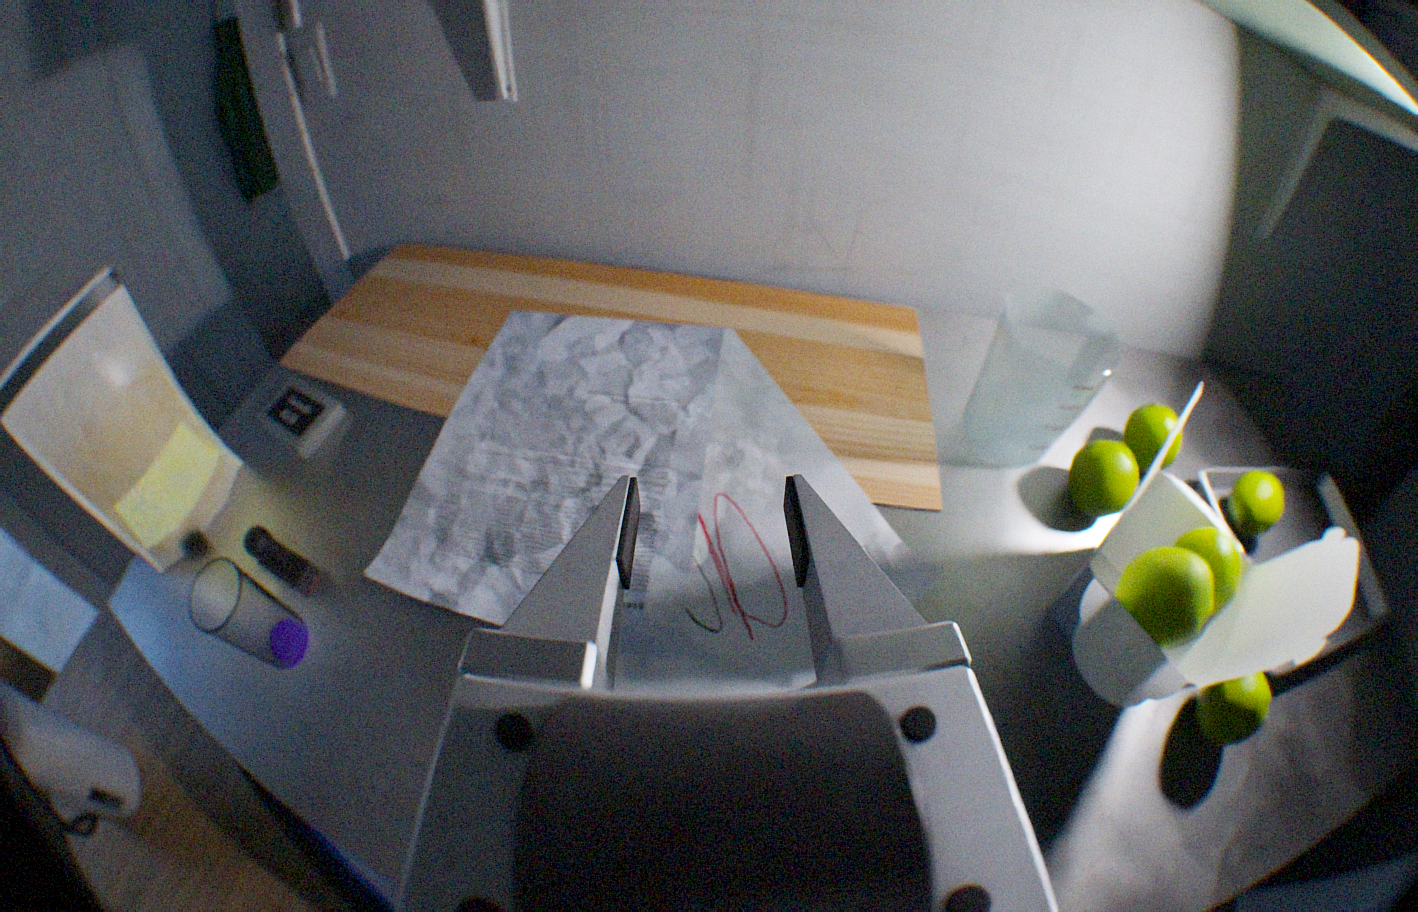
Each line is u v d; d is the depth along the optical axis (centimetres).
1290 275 44.1
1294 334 49.3
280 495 32.7
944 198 51.5
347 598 27.7
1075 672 26.9
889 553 35.3
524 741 5.3
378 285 57.0
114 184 59.7
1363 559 25.5
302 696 21.0
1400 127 17.1
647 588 32.4
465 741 5.2
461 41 46.7
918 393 48.1
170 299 87.6
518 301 55.7
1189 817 15.6
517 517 35.6
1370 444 57.8
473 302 55.1
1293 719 17.8
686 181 55.7
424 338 49.8
